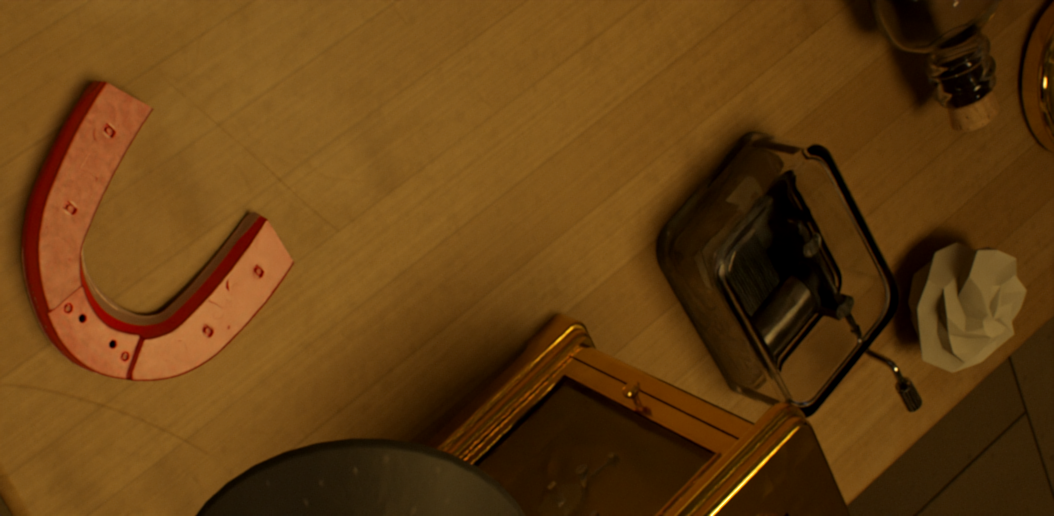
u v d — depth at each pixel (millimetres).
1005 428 1674
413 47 416
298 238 408
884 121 498
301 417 415
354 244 416
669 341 470
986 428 1660
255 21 394
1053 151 528
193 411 401
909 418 521
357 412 423
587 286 453
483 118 429
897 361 515
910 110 502
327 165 409
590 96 444
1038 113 517
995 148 522
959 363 500
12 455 381
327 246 412
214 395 403
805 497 353
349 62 408
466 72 424
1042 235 538
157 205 389
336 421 420
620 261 457
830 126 488
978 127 482
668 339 469
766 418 353
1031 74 516
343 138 410
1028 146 529
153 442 397
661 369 470
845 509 359
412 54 416
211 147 393
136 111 374
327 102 406
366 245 417
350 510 96
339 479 96
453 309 433
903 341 515
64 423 385
